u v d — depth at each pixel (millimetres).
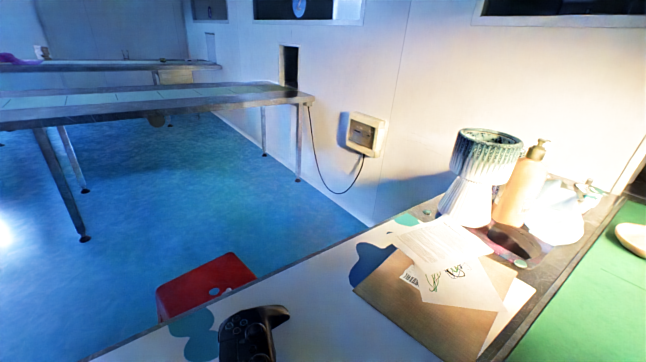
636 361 434
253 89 2293
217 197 2226
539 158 668
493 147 619
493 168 641
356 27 1705
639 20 822
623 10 3470
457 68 1279
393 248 639
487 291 535
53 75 3860
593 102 945
